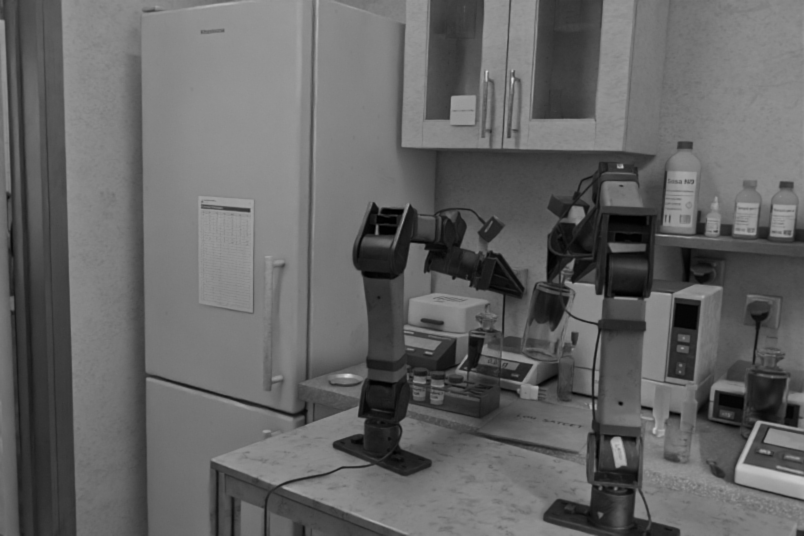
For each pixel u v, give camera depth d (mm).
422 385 1753
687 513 1205
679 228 1912
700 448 1549
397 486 1268
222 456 1370
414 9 2094
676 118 2008
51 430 2188
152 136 2157
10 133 2140
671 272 2056
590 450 1126
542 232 2255
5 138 5188
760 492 1340
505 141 1980
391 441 1367
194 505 2218
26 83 2071
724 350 2000
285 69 1854
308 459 1370
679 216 1907
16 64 2070
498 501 1224
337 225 2018
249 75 1923
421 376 1770
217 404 2117
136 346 2402
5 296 2199
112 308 2314
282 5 1839
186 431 2205
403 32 2166
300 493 1228
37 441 2225
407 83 2131
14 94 2088
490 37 1974
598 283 1144
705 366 1780
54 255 2134
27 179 2116
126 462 2420
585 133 1859
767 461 1370
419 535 1100
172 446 2248
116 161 2268
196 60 2025
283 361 1958
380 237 1299
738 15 1900
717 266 1945
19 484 2701
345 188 2029
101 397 2317
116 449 2383
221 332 2078
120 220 2302
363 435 1475
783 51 1853
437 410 1733
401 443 1467
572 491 1273
